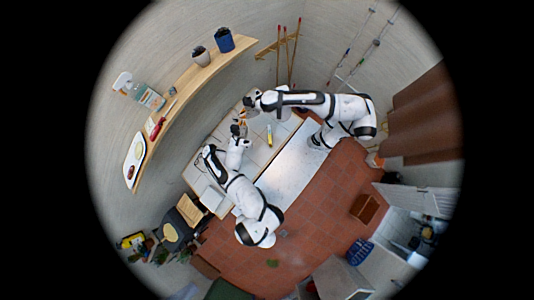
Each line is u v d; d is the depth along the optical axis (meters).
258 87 1.150
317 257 1.380
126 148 0.311
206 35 0.357
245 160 0.936
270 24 0.573
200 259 1.267
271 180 1.002
